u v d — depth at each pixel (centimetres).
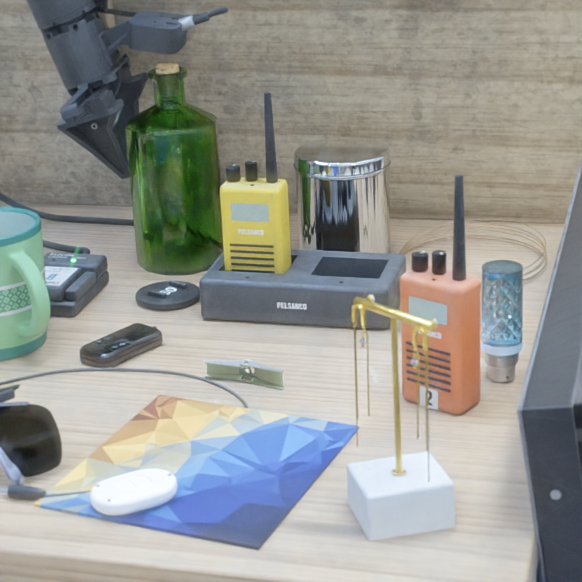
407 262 141.0
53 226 156.0
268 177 127.4
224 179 156.7
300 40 148.8
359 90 149.2
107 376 119.9
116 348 121.8
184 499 100.1
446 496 94.8
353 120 150.5
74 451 108.0
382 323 125.3
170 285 135.9
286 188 128.5
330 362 120.4
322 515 97.8
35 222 123.8
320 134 152.0
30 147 161.2
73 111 131.2
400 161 150.9
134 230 153.5
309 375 118.3
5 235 127.7
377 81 148.3
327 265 132.4
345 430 108.4
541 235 139.9
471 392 110.4
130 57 154.2
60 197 162.5
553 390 92.5
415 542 94.1
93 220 155.8
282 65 150.2
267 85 151.5
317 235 137.4
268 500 99.4
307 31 148.2
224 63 151.8
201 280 128.5
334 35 147.7
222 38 150.8
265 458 105.0
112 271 142.5
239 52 150.9
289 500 99.3
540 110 145.2
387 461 98.2
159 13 136.5
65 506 100.0
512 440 106.4
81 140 137.4
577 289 107.8
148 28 133.0
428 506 94.7
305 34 148.4
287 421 110.2
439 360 109.2
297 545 94.4
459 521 96.3
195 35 151.4
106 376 119.9
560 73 143.3
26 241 121.1
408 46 146.2
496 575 90.2
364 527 95.3
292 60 149.8
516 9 142.1
